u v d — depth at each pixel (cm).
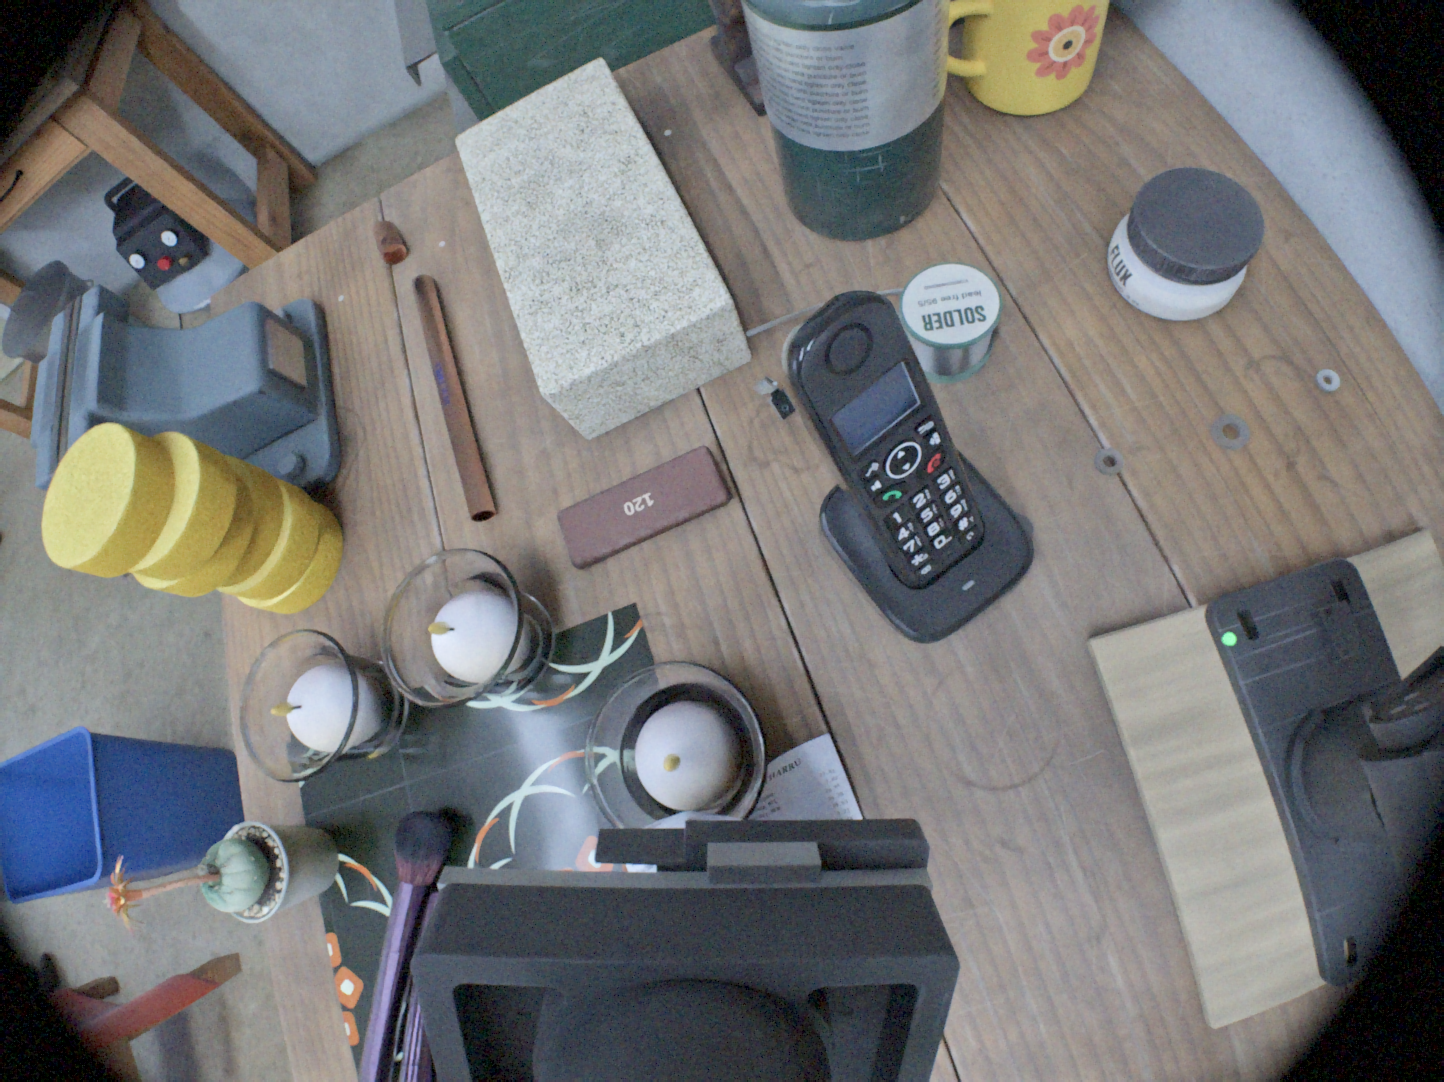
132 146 126.7
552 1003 12.5
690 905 13.0
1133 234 33.6
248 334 43.9
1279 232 35.3
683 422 41.6
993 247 39.6
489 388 46.0
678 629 38.1
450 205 52.0
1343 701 27.2
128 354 41.8
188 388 43.2
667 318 36.2
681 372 39.7
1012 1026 28.9
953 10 34.5
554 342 37.7
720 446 41.8
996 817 31.7
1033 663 33.1
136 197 161.4
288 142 191.2
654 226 38.1
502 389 45.7
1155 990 27.8
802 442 39.3
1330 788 24.2
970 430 37.0
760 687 36.1
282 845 35.2
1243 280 35.2
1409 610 28.0
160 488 33.2
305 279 54.2
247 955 136.1
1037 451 35.8
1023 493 35.4
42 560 188.7
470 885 13.3
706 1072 10.1
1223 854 27.8
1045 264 38.4
